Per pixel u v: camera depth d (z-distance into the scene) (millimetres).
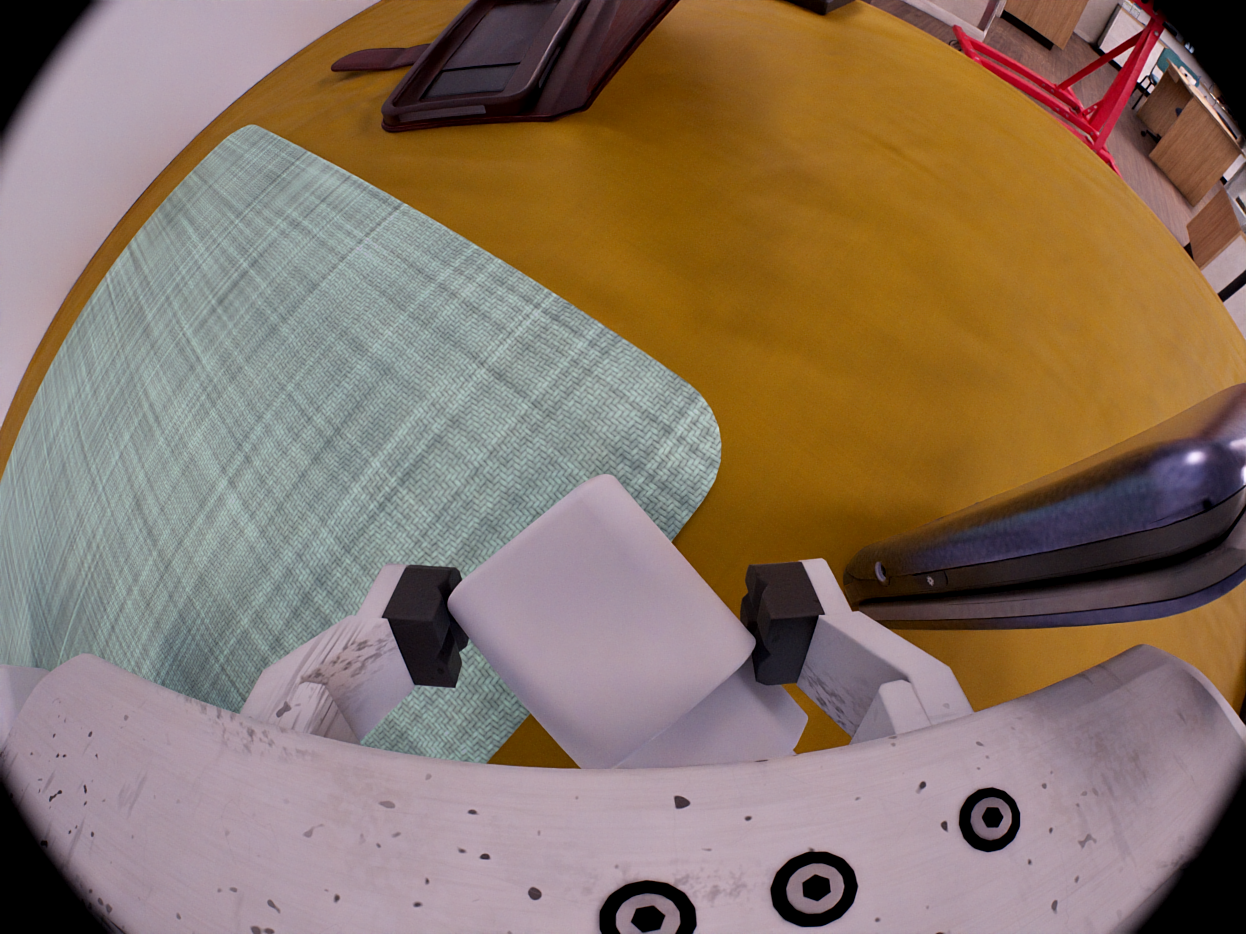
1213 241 966
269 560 120
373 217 154
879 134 166
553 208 153
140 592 117
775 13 201
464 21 197
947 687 59
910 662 64
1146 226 163
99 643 110
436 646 80
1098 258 151
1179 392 131
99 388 142
